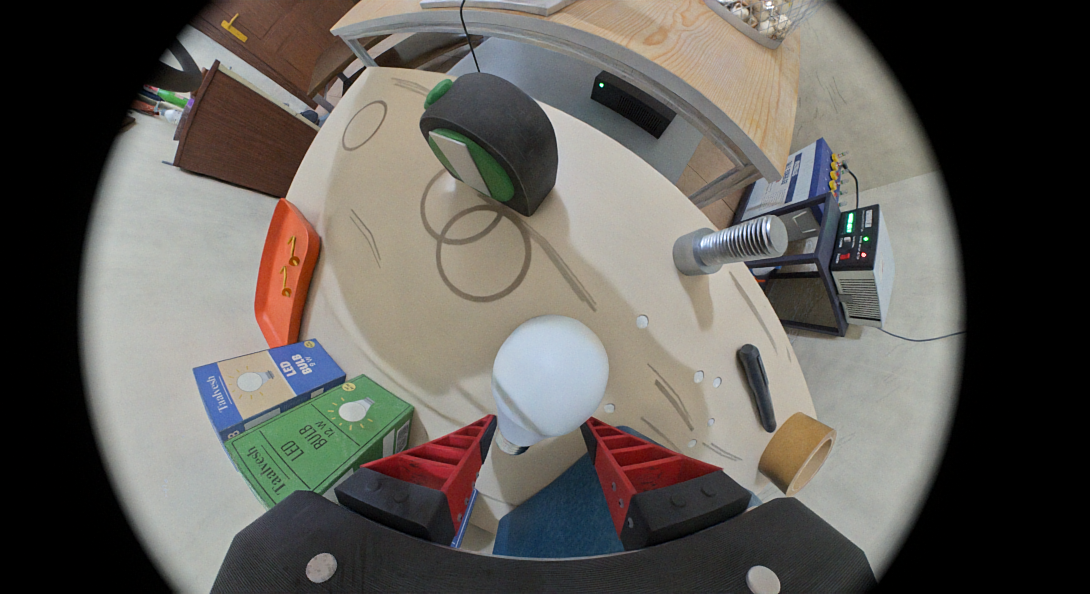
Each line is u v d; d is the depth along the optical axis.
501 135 0.055
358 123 0.116
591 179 0.107
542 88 0.530
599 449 0.067
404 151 0.117
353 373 0.148
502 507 0.151
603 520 0.071
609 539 0.060
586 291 0.117
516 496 0.146
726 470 0.121
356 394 0.120
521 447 0.105
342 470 0.066
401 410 0.131
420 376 0.138
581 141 0.104
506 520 0.139
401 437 0.131
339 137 0.120
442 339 0.132
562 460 0.135
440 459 0.065
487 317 0.126
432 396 0.139
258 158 0.250
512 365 0.075
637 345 0.118
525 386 0.069
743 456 0.117
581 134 0.103
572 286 0.118
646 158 0.536
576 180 0.109
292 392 0.094
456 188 0.117
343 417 0.095
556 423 0.069
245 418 0.053
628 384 0.122
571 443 0.132
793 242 0.533
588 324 0.120
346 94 0.112
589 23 0.109
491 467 0.143
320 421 0.082
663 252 0.108
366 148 0.119
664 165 0.530
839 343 0.230
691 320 0.111
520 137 0.058
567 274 0.117
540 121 0.057
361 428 0.097
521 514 0.130
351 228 0.130
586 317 0.119
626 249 0.111
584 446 0.131
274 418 0.062
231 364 0.063
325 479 0.056
